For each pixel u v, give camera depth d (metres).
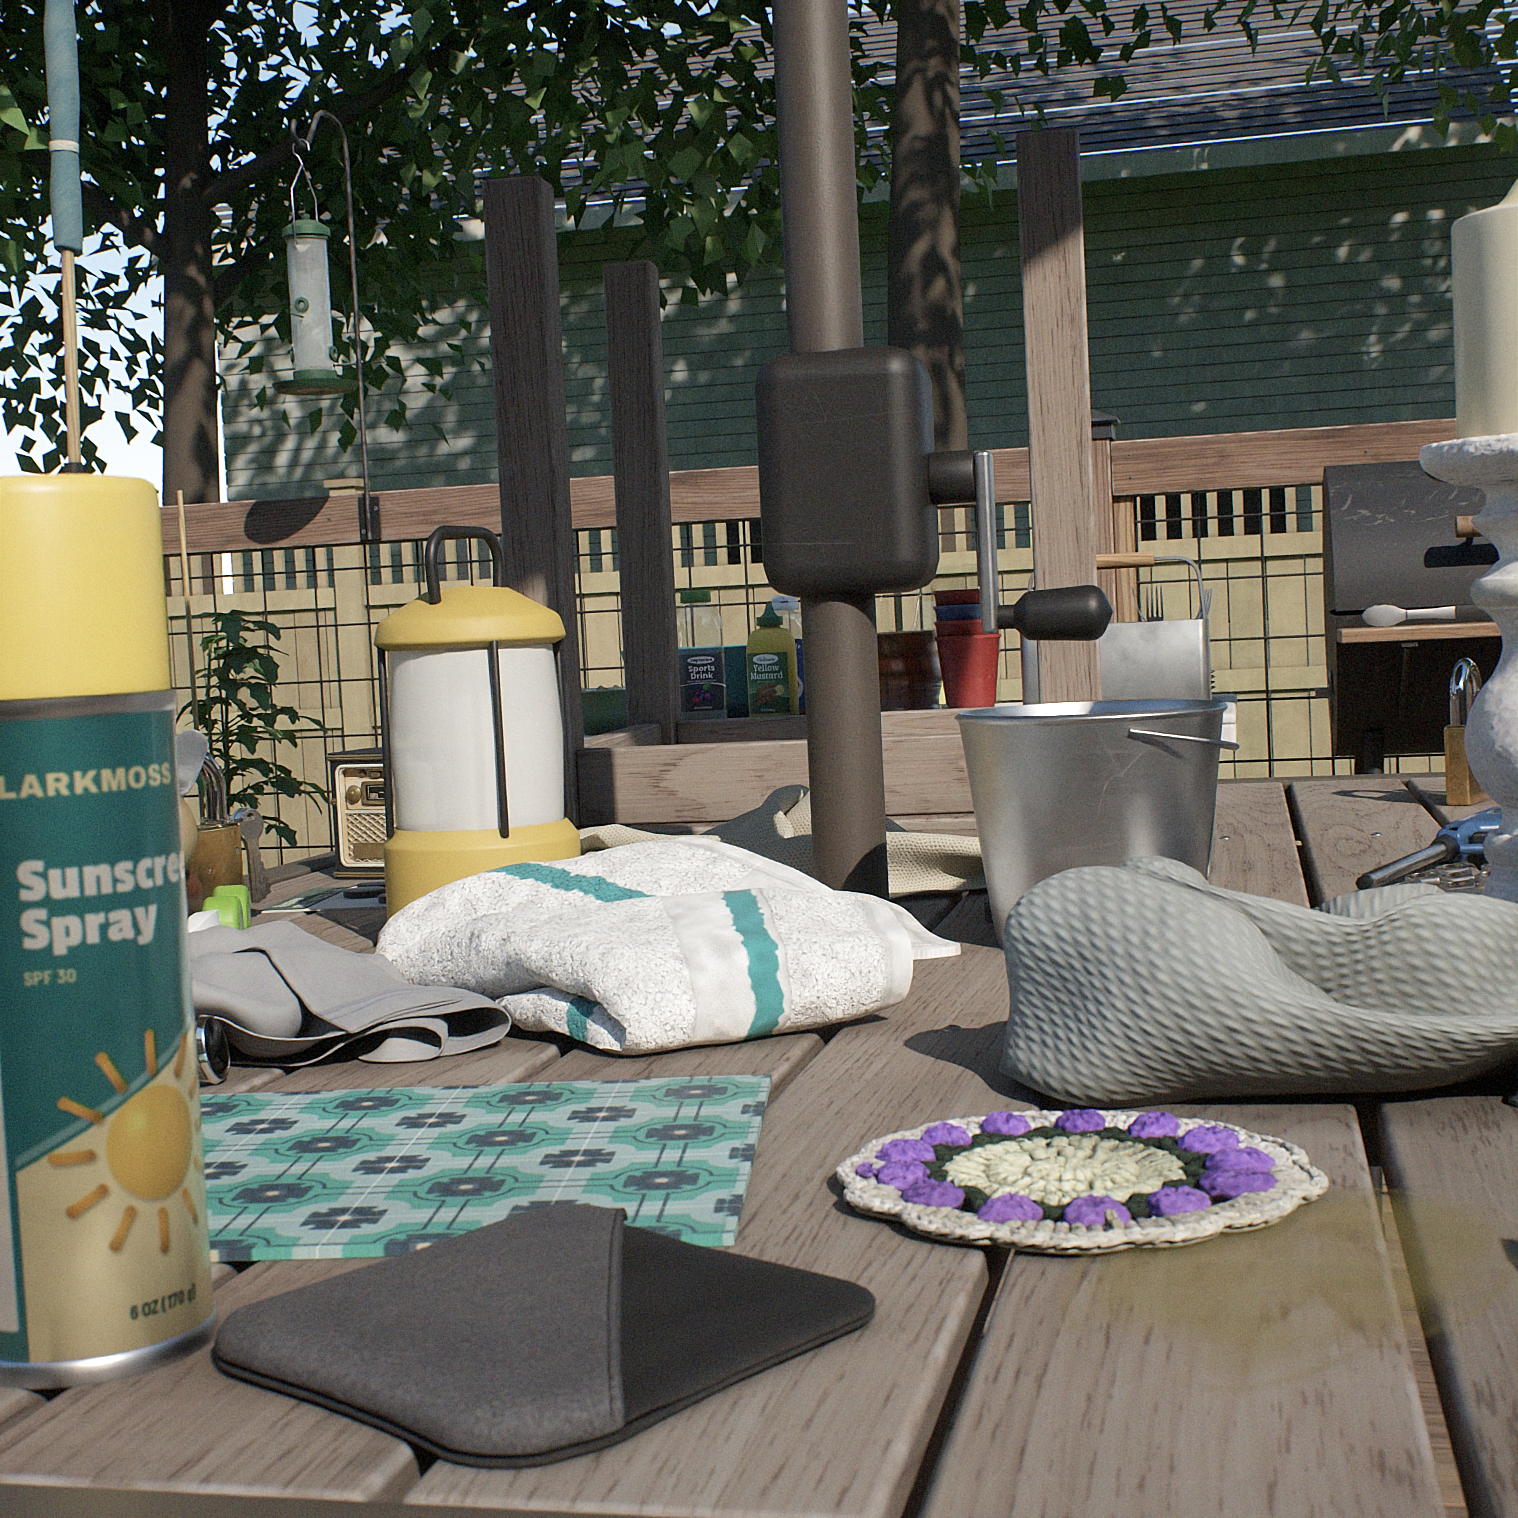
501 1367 0.394
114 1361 0.430
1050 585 1.344
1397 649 2.830
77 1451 0.393
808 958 0.750
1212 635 7.930
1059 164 1.325
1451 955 0.649
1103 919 0.628
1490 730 0.751
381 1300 0.435
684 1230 0.508
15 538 0.419
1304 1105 0.613
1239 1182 0.509
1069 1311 0.443
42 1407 0.418
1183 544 7.912
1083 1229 0.483
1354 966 0.640
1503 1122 0.582
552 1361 0.396
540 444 1.391
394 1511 0.356
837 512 1.019
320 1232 0.522
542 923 0.784
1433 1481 0.351
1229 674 7.910
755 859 0.870
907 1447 0.379
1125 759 0.877
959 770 1.371
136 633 0.434
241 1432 0.398
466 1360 0.399
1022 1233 0.482
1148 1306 0.444
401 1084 0.705
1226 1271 0.465
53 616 0.422
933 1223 0.494
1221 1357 0.412
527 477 1.394
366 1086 0.705
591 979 0.736
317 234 3.531
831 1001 0.749
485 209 1.386
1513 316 0.730
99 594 0.427
